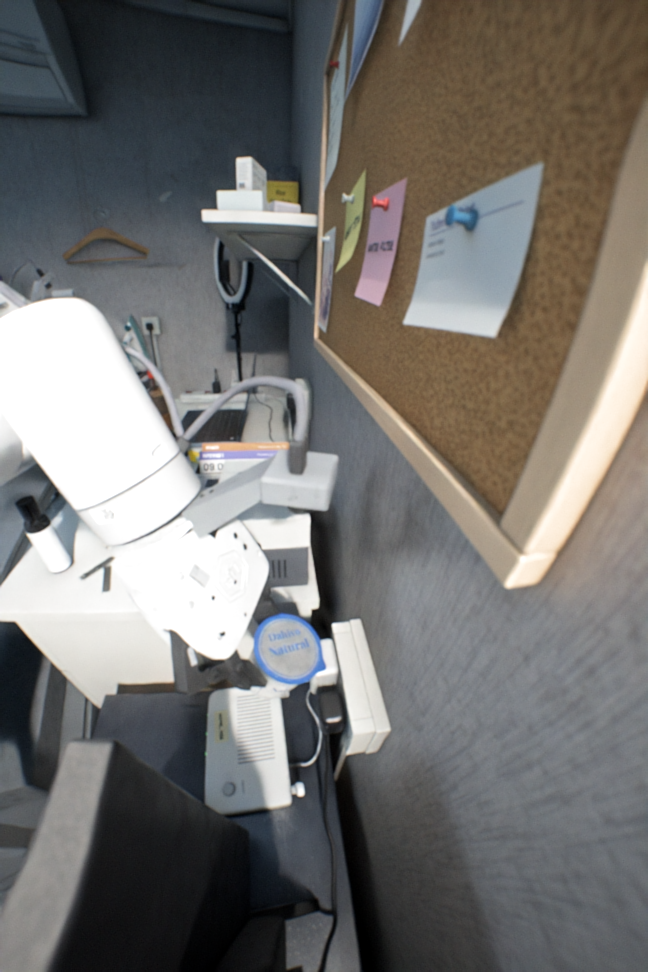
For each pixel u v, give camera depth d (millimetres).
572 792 80
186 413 1116
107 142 1066
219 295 1524
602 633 79
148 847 98
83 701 743
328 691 338
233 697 493
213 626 201
